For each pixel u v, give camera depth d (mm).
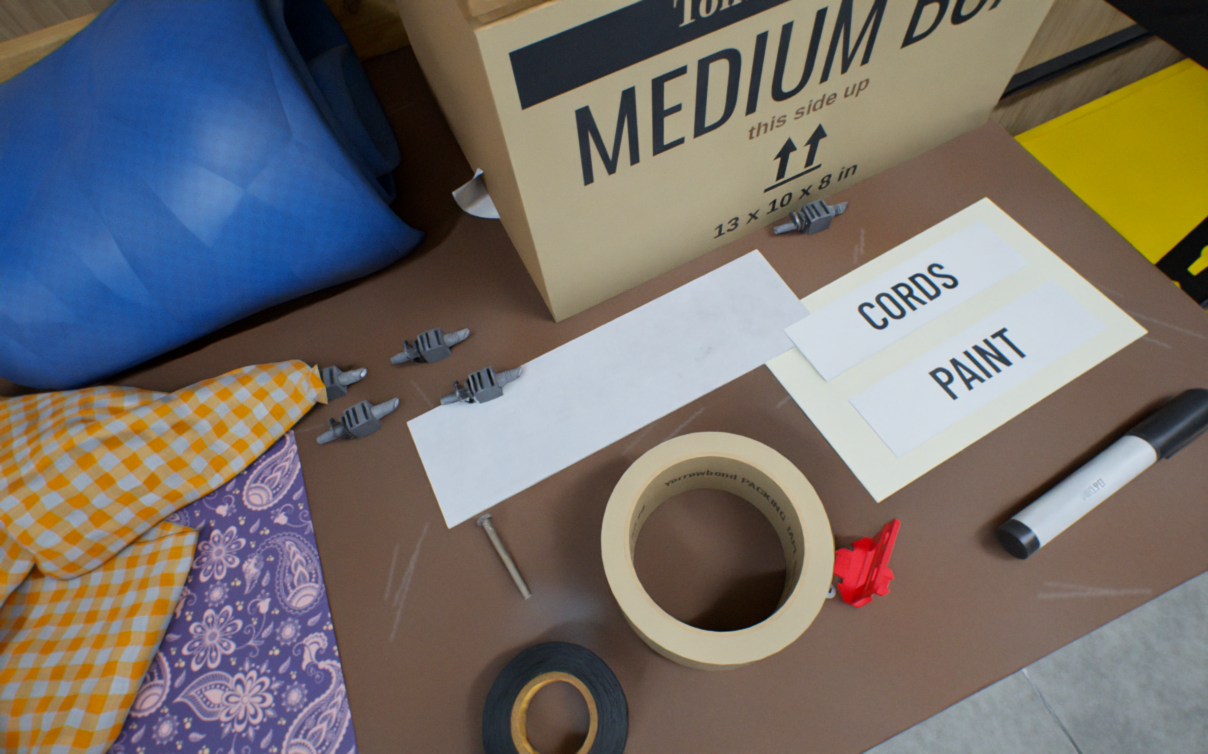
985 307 369
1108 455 310
